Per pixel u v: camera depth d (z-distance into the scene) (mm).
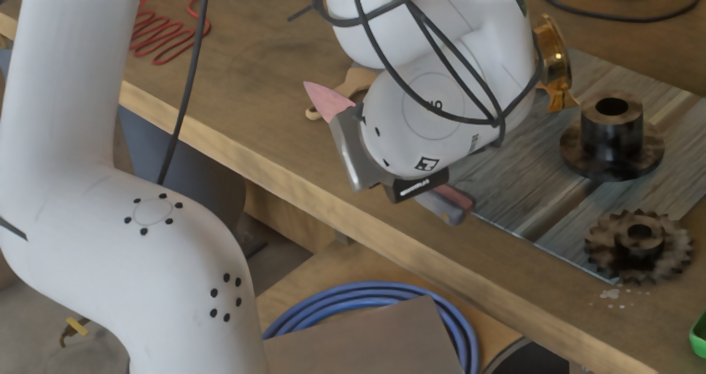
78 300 567
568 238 933
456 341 1835
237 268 566
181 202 563
